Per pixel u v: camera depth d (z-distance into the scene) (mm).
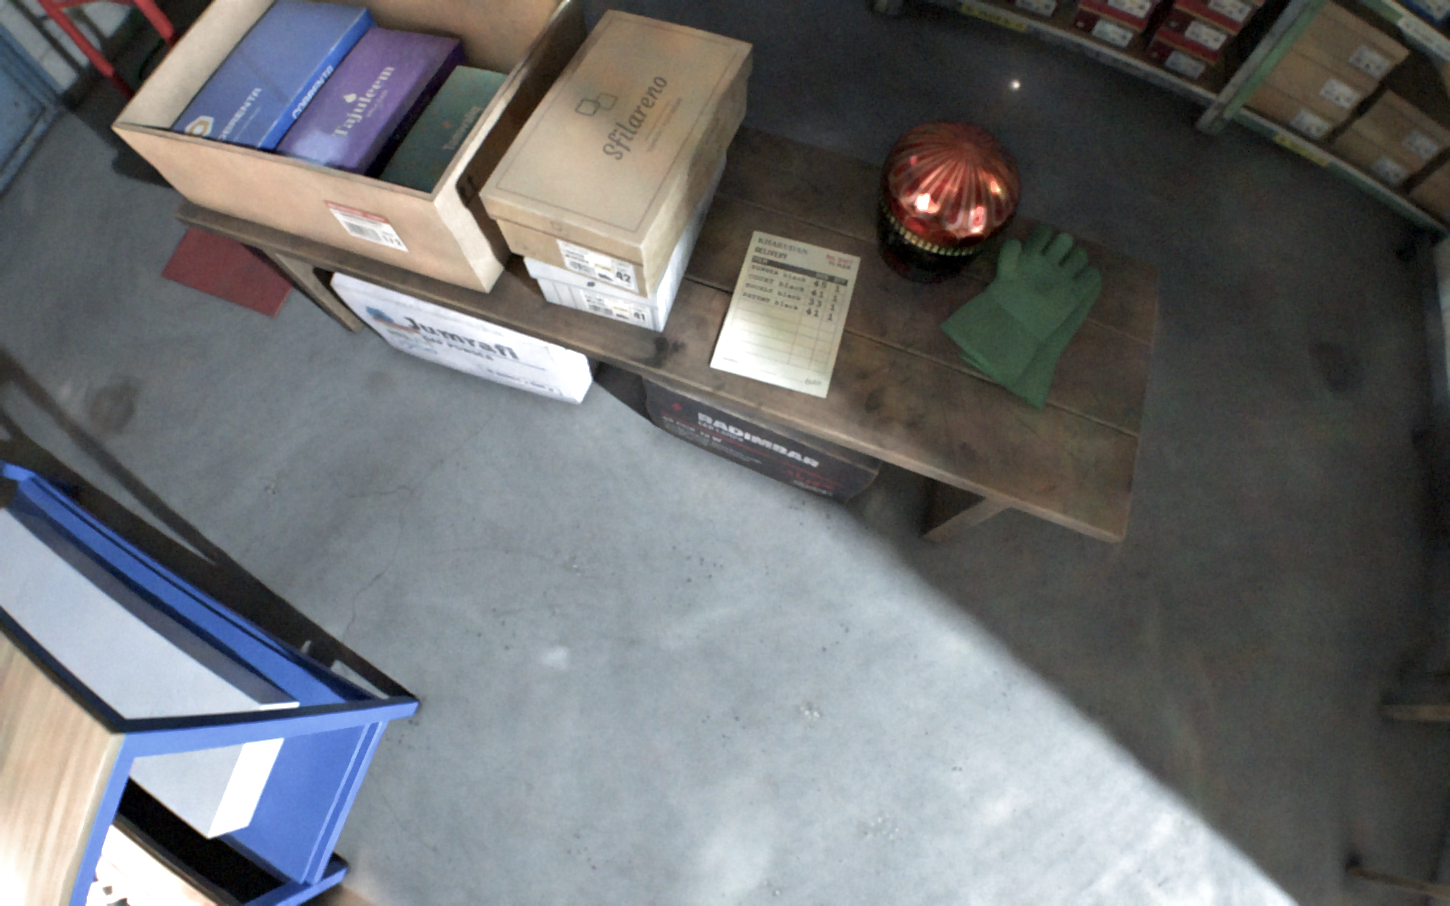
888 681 1105
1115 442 781
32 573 930
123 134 752
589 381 1258
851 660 1117
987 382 809
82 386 1314
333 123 826
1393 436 1201
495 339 1045
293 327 1332
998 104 1462
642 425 1247
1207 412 1229
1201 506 1173
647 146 667
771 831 1040
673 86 691
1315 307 1297
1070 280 810
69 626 904
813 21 1549
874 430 793
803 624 1137
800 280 850
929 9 1563
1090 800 1032
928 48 1518
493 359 1148
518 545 1188
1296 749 1029
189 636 972
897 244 784
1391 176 1250
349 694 986
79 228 1456
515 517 1203
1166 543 1156
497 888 1020
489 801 1062
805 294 844
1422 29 884
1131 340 827
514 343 1034
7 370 1340
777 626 1137
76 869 430
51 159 1550
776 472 1162
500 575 1173
